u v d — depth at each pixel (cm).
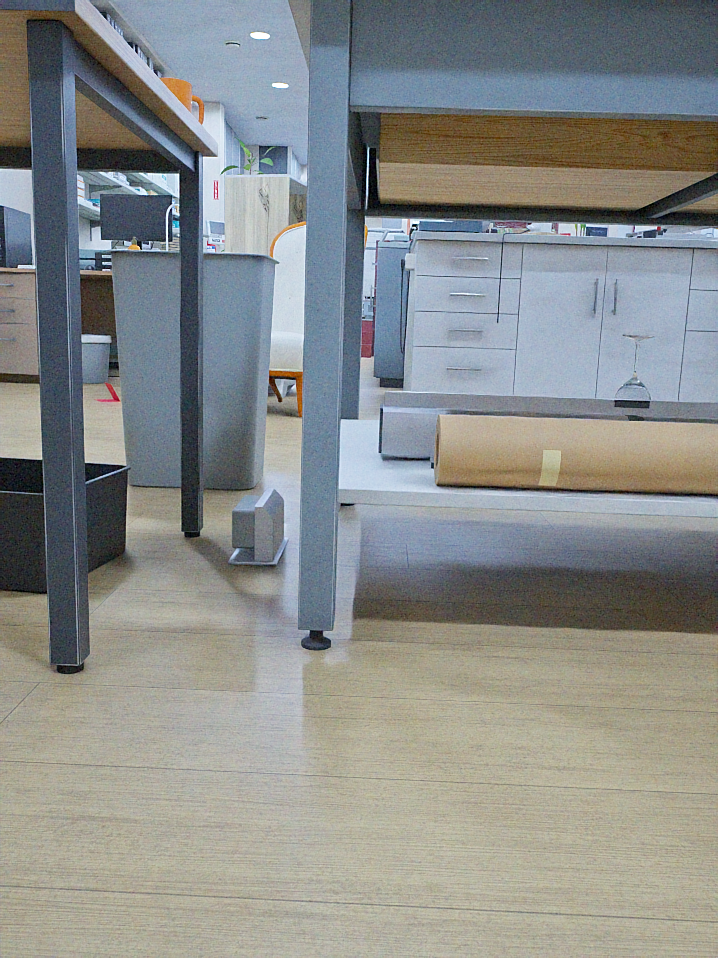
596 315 409.2
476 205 199.8
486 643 123.4
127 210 585.1
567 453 119.1
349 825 77.4
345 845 74.4
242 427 224.7
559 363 414.0
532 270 406.3
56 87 94.8
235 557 161.7
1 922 63.6
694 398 415.0
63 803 79.3
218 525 189.1
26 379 563.2
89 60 104.8
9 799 79.7
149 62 903.3
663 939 64.1
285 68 963.0
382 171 159.9
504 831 77.2
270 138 1332.1
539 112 105.9
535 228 406.9
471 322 411.7
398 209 202.6
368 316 1323.3
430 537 184.6
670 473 119.5
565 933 64.4
